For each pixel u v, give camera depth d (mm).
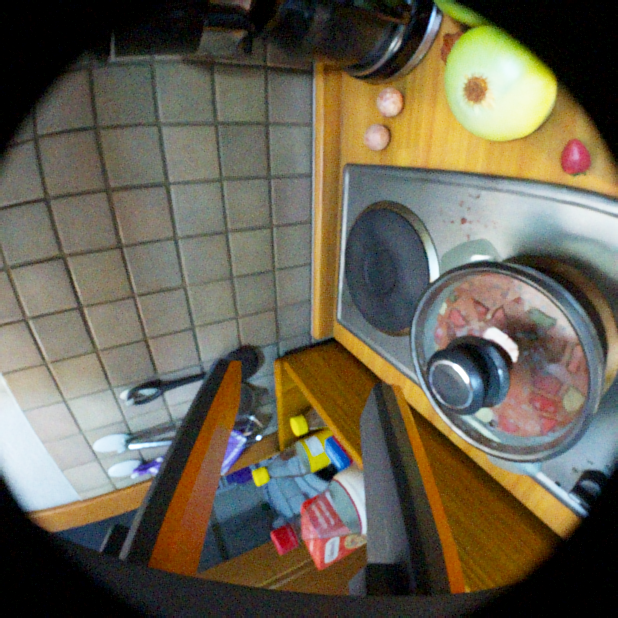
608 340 205
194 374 539
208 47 239
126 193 374
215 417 73
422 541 52
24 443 436
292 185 478
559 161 216
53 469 480
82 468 504
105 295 413
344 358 585
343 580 1107
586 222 208
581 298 217
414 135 341
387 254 417
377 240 426
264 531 1977
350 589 60
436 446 403
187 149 386
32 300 366
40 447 453
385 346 479
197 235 443
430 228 352
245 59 368
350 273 504
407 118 343
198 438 66
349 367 560
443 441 410
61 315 393
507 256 277
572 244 222
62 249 363
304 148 462
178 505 52
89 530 1872
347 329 565
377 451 82
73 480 504
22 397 405
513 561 260
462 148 292
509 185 255
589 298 214
